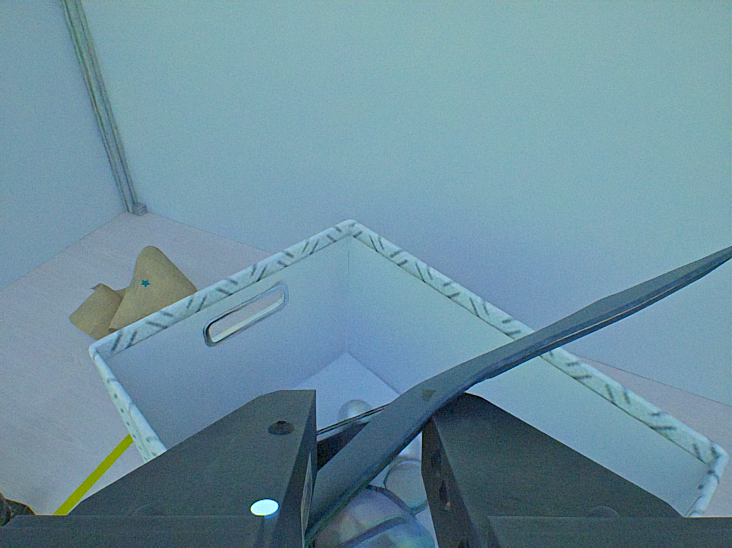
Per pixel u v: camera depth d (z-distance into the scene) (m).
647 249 0.533
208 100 0.679
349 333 0.621
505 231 0.598
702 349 0.573
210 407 0.506
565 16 0.440
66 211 0.780
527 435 0.105
